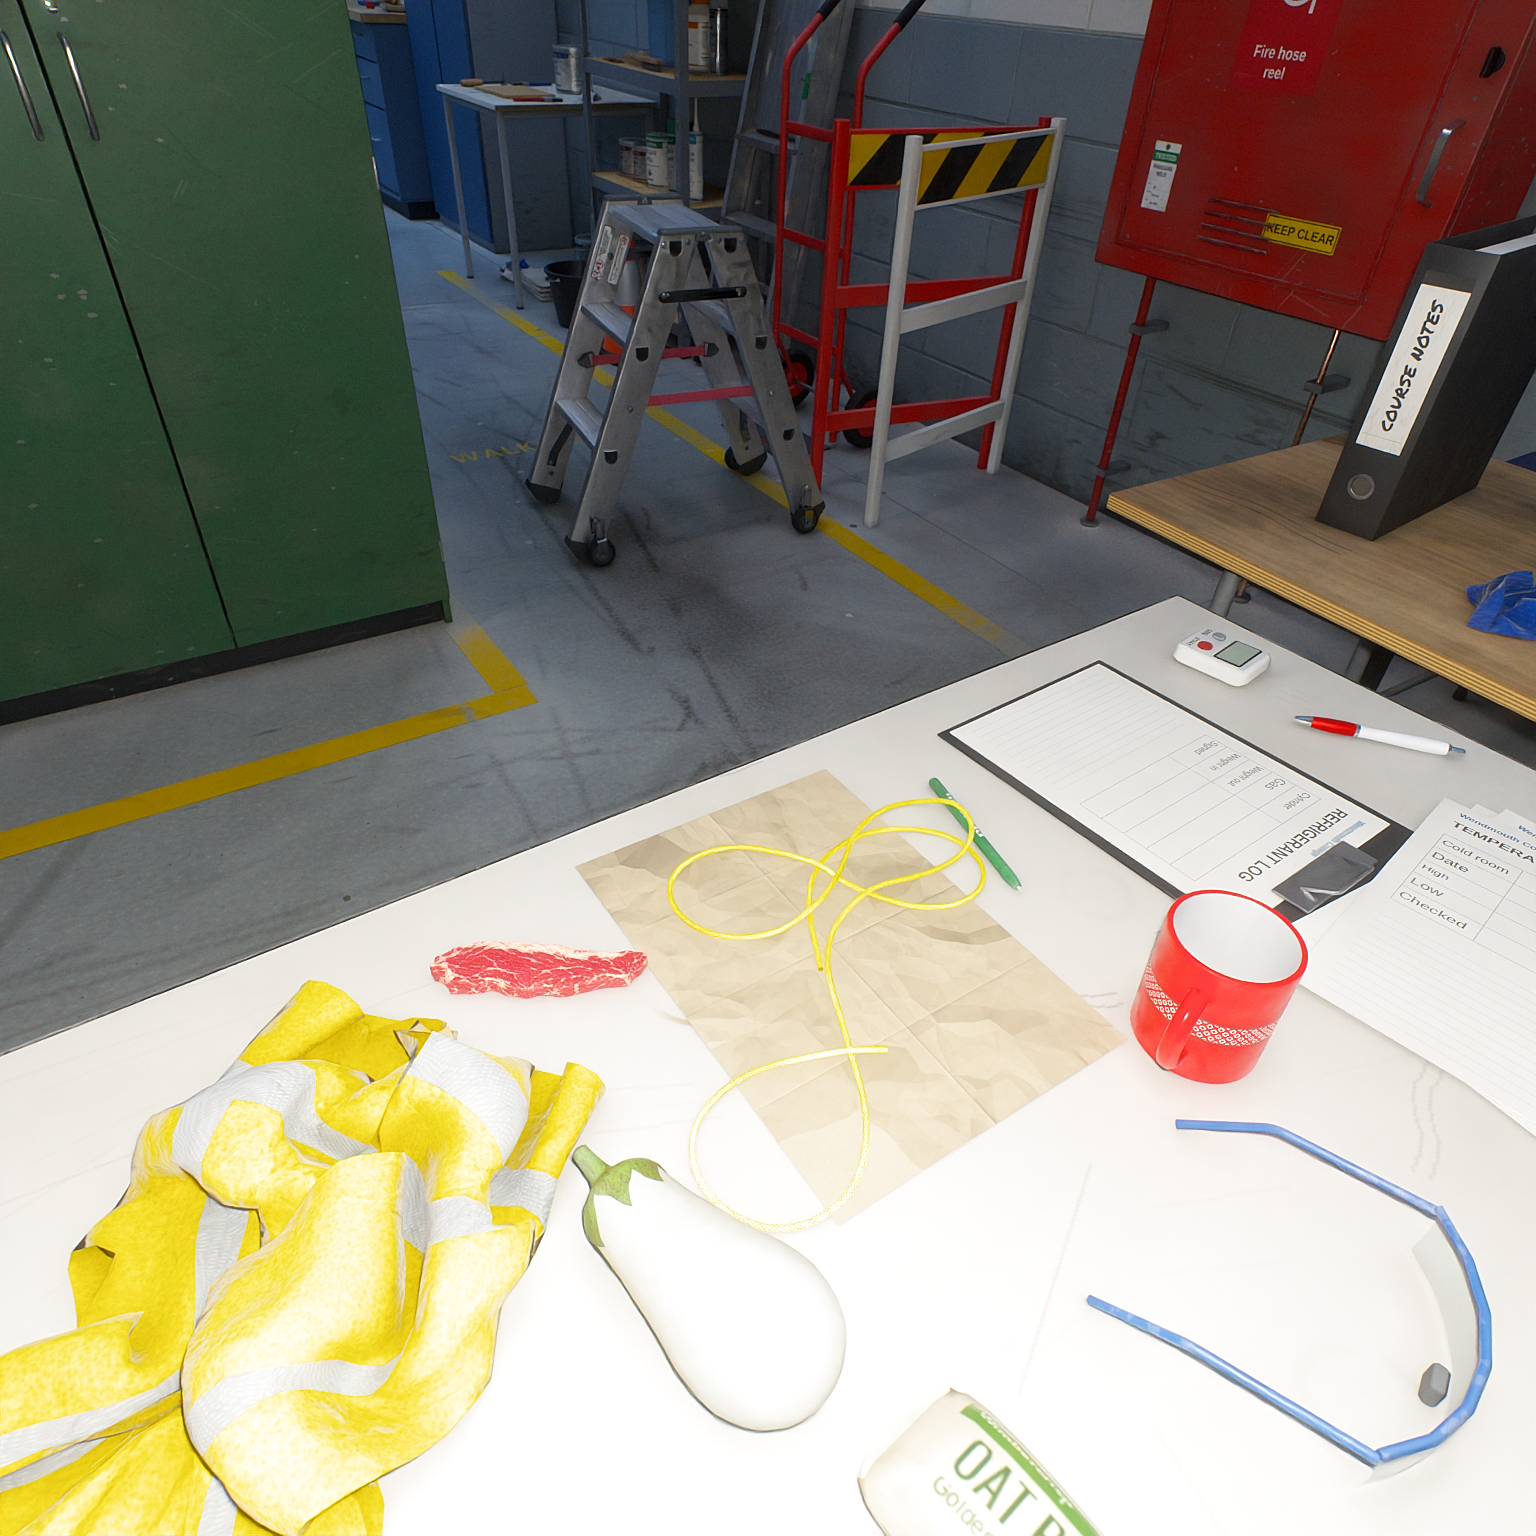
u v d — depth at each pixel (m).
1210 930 0.689
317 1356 0.481
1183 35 2.292
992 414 3.199
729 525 2.983
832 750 0.929
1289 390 2.568
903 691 2.340
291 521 2.149
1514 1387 0.536
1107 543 2.987
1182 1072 0.665
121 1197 0.577
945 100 3.184
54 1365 0.492
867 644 2.495
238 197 1.822
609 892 0.777
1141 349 2.874
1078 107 2.820
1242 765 0.929
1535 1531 0.489
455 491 3.082
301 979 0.703
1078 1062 0.674
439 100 5.294
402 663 2.344
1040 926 0.769
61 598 2.000
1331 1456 0.506
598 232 2.691
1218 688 1.036
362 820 1.924
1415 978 0.740
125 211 1.752
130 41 1.652
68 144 1.792
